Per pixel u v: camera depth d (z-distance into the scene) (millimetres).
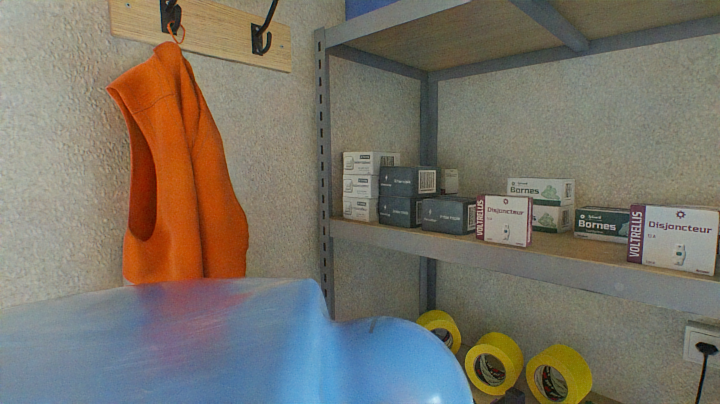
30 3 506
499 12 678
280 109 799
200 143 612
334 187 927
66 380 151
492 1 632
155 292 259
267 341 182
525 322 1004
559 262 508
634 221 470
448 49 896
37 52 515
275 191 806
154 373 157
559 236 651
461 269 1125
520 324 1015
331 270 895
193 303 237
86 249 572
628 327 842
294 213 846
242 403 138
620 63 806
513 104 971
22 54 504
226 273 630
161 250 598
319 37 797
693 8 653
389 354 209
